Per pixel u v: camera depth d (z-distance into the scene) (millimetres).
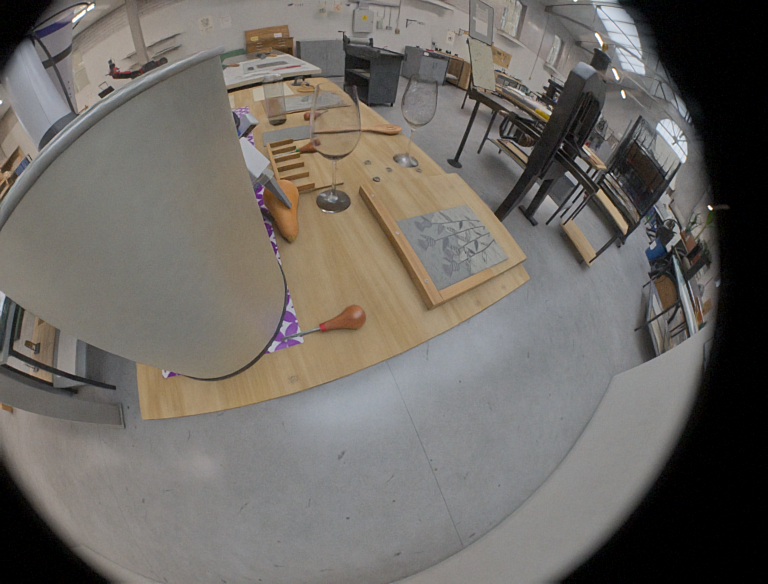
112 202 61
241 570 360
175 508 537
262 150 558
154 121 63
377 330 310
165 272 104
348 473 773
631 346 872
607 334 1012
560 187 1452
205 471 714
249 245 182
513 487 600
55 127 106
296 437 866
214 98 96
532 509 408
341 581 369
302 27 2980
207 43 2581
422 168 524
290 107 723
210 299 149
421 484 718
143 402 229
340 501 689
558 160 908
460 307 328
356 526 604
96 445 595
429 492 687
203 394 251
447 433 855
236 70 1210
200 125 91
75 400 483
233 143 135
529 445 729
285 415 921
